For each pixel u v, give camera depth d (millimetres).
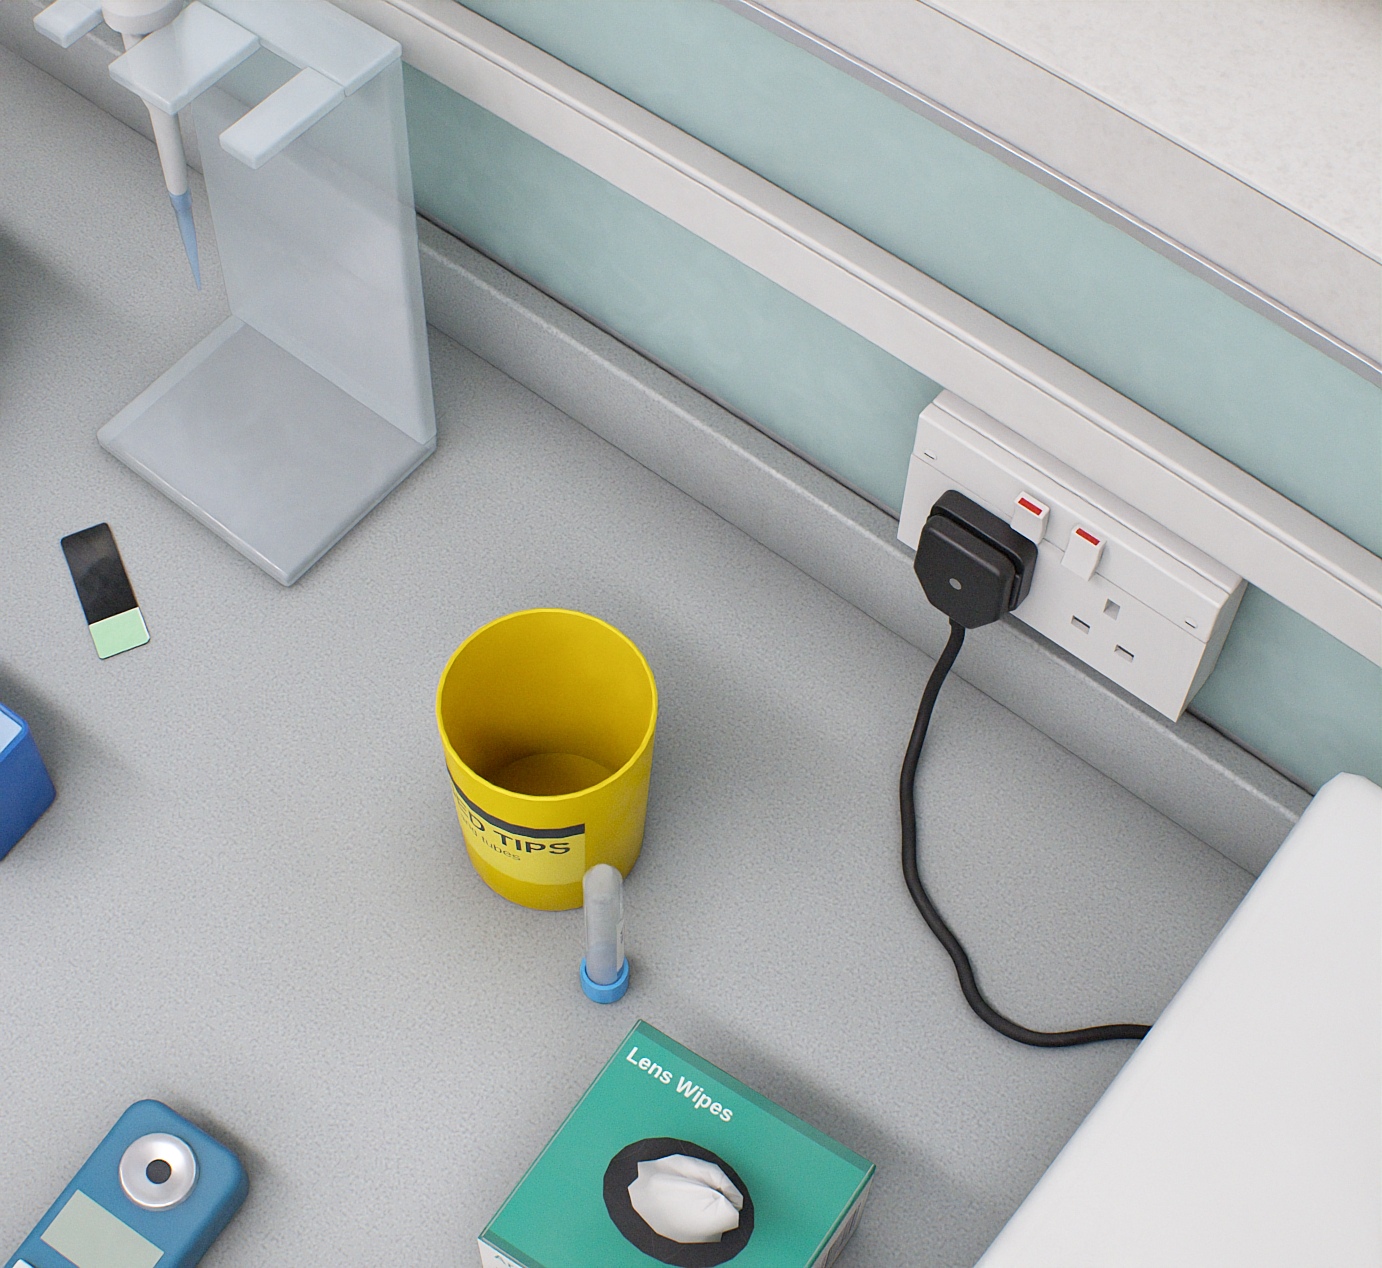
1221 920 983
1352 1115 659
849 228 906
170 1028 939
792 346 989
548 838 911
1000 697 1035
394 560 1074
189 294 1162
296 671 1038
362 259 1153
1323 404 791
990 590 914
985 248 859
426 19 969
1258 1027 675
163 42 903
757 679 1044
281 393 1127
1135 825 1008
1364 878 704
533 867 936
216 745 1015
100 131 1228
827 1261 866
